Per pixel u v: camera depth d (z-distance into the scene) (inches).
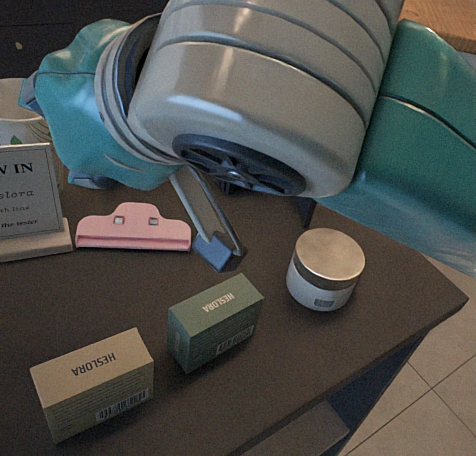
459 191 6.20
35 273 17.25
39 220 17.49
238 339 16.64
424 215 6.17
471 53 36.26
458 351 59.42
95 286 17.40
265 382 16.09
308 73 4.49
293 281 18.59
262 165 4.78
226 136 4.55
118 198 20.97
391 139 5.57
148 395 14.58
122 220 19.18
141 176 9.09
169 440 14.07
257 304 15.79
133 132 6.62
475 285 68.94
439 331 61.12
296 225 22.22
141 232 19.02
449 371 56.91
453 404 53.73
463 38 35.48
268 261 20.17
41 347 15.29
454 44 35.78
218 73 4.26
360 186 5.66
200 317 14.68
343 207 6.99
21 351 15.05
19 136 17.03
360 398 28.49
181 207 21.42
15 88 18.50
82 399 12.52
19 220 17.13
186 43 4.45
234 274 19.25
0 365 14.59
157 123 4.85
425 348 58.64
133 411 14.46
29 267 17.38
